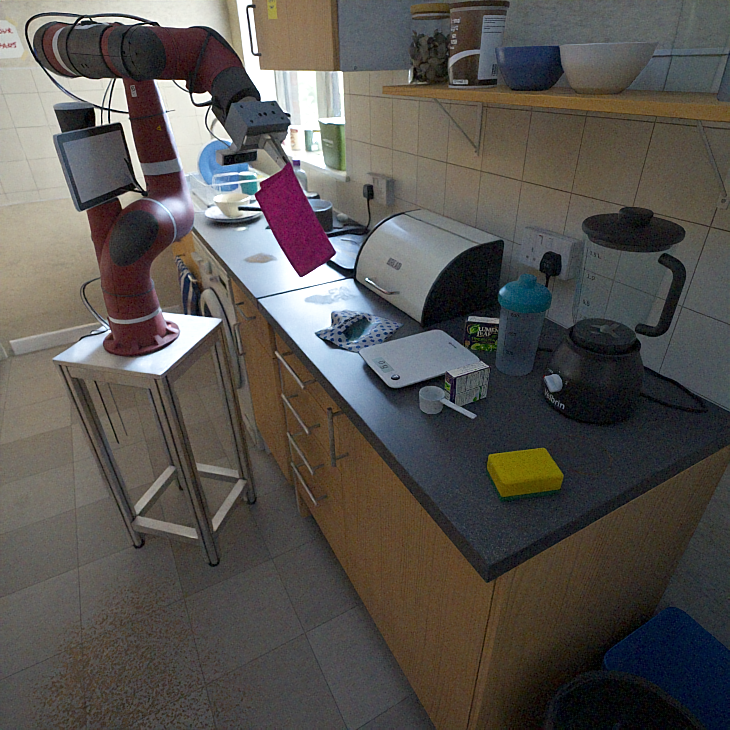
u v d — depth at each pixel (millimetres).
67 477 2073
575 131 1029
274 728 1276
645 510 828
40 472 2102
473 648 843
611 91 805
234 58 944
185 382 2670
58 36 994
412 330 1198
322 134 2082
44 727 1290
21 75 2420
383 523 1074
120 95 2646
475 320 1079
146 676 1392
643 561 956
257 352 1669
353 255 1653
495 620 748
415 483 775
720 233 839
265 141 936
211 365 2815
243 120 900
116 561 1716
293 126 2548
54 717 1308
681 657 1121
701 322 907
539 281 1230
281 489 1988
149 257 1262
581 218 1073
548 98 817
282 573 1662
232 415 1685
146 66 877
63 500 1963
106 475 1576
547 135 1092
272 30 1466
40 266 2831
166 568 1688
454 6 986
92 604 1581
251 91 942
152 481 2042
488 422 891
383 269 1334
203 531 1586
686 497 902
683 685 1134
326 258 1004
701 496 944
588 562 811
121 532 1822
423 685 1132
